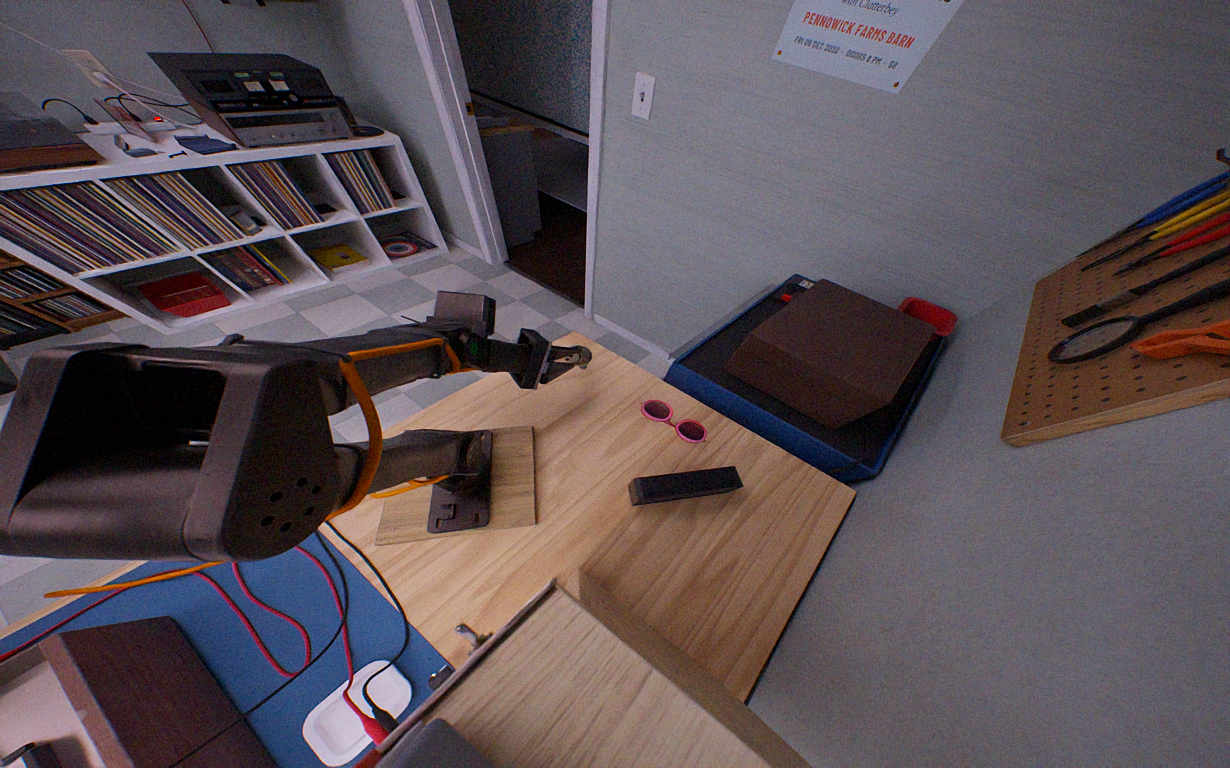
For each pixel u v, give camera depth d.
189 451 0.158
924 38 0.634
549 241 2.536
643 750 0.126
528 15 1.660
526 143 1.950
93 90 1.245
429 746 0.103
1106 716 0.195
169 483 0.139
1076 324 0.470
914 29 0.633
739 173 0.988
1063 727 0.204
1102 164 0.624
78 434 0.149
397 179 1.897
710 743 0.130
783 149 0.885
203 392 0.170
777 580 0.488
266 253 1.923
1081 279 0.575
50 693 0.288
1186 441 0.276
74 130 1.275
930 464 0.521
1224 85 0.512
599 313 1.959
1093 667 0.214
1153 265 0.456
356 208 1.739
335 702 0.351
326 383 0.192
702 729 0.132
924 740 0.251
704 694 0.182
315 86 1.373
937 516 0.422
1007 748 0.215
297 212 1.606
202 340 1.593
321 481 0.181
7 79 1.131
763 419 0.662
